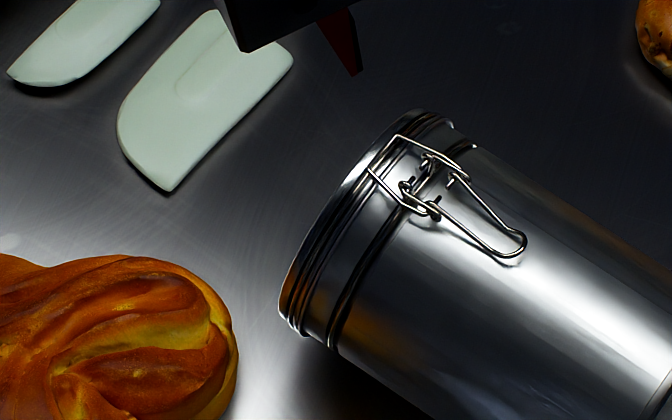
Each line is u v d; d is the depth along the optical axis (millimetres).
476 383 706
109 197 837
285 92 867
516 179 733
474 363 704
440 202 713
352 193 713
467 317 702
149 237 827
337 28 498
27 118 857
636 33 889
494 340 700
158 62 866
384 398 791
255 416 785
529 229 712
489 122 861
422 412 788
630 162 852
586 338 694
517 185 729
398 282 709
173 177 836
